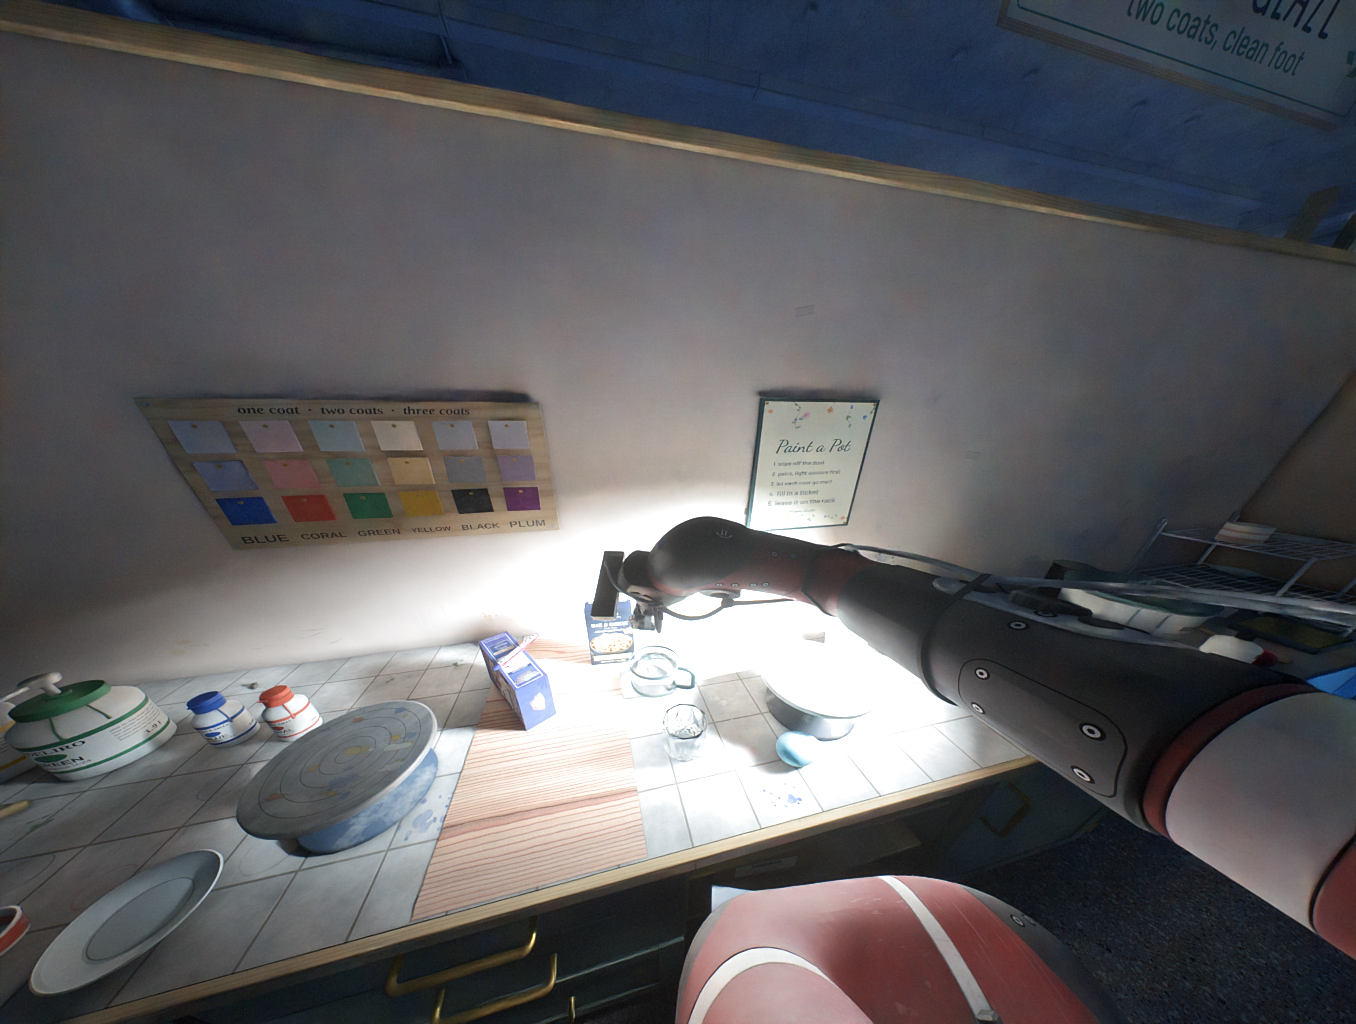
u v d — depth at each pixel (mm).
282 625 777
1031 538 1231
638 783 546
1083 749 132
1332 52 776
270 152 480
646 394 730
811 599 333
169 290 516
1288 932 878
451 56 1580
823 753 596
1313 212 949
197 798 526
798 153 599
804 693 601
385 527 721
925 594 226
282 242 520
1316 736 100
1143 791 122
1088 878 983
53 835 479
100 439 572
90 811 508
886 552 291
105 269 494
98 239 480
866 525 1030
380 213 529
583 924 522
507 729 643
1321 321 1072
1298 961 830
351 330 581
